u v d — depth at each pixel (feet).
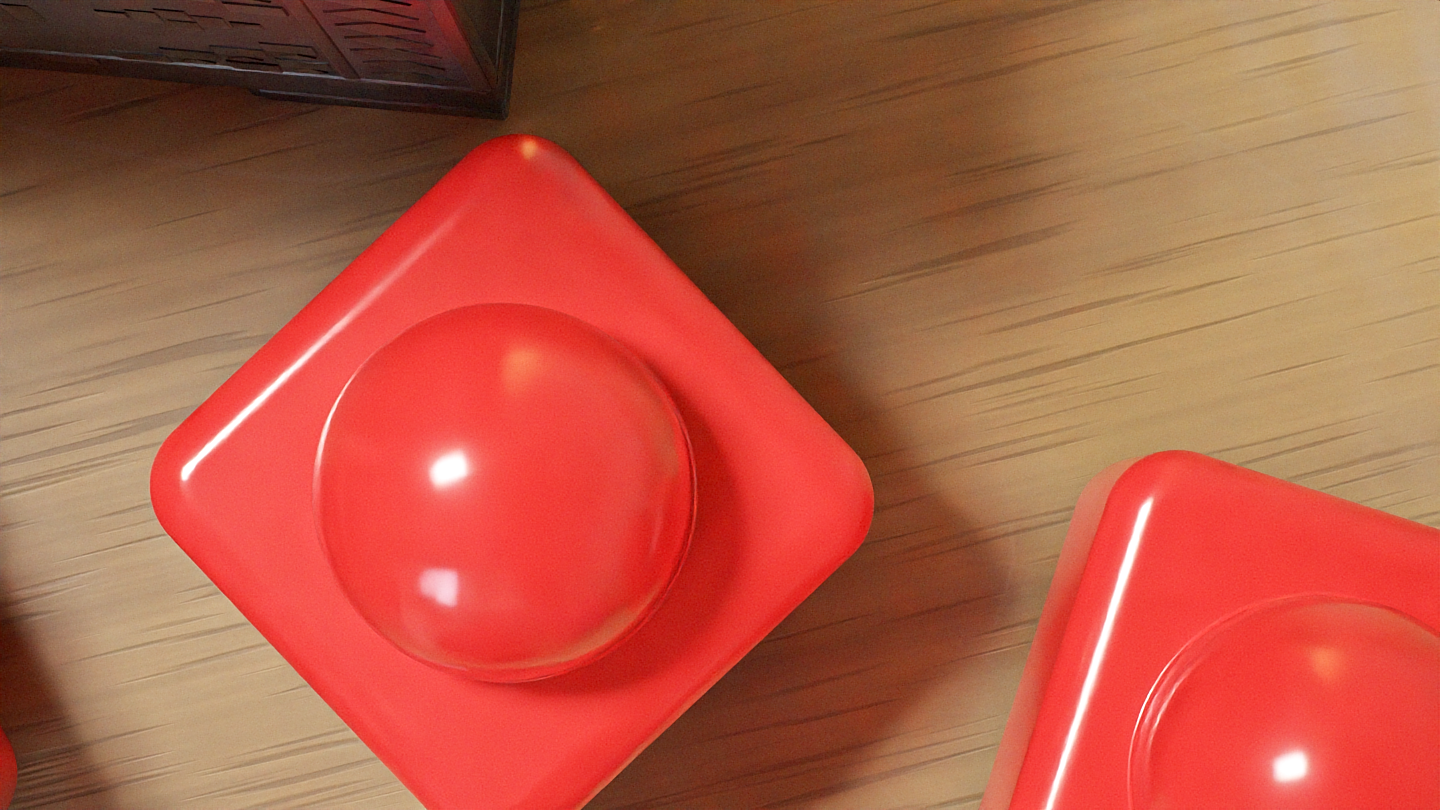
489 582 0.999
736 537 1.068
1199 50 1.201
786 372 1.196
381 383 1.016
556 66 1.200
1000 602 1.194
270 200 1.198
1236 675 1.015
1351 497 1.195
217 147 1.199
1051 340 1.197
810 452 1.070
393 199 1.198
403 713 1.066
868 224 1.198
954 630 1.194
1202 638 1.060
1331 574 1.068
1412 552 1.069
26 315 1.197
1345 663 1.006
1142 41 1.201
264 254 1.198
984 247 1.198
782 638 1.193
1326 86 1.200
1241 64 1.200
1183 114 1.200
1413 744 0.996
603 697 1.066
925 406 1.196
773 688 1.193
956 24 1.201
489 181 1.072
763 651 1.193
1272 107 1.200
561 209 1.071
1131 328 1.197
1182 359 1.197
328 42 1.034
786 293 1.197
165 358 1.196
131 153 1.199
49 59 1.136
